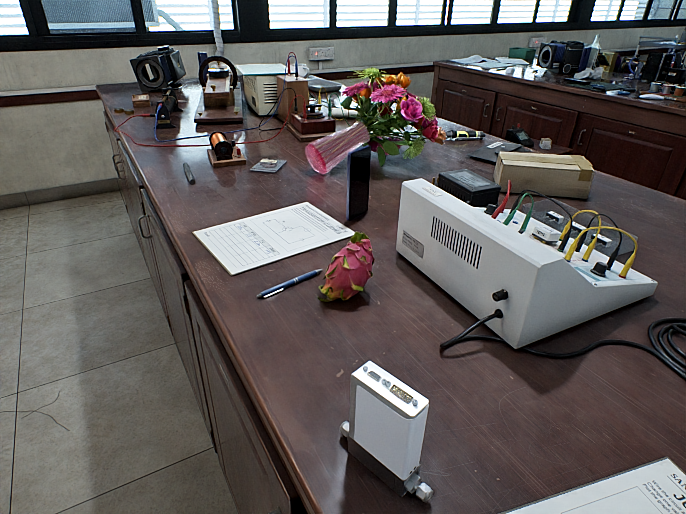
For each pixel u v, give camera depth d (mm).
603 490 489
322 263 892
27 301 2244
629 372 646
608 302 738
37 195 3222
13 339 2002
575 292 675
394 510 470
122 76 3158
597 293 707
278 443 547
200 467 1480
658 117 2261
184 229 1009
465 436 549
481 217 724
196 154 1465
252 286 820
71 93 3046
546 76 2942
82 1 3109
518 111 2955
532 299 630
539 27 4840
